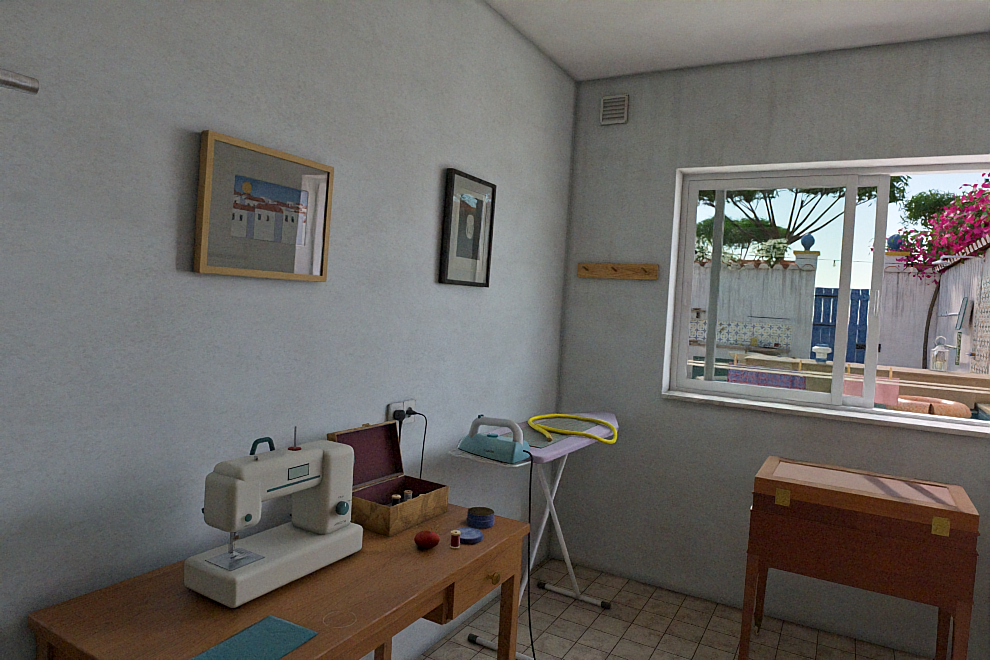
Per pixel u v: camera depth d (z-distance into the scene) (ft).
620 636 8.808
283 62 5.546
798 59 9.437
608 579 10.670
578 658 8.192
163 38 4.568
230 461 4.424
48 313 4.024
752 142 9.769
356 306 6.597
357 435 6.400
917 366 32.548
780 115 9.566
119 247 4.400
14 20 3.733
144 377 4.625
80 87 4.096
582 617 9.300
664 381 10.553
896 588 6.983
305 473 4.789
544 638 8.647
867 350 9.509
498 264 9.187
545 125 10.247
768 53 9.482
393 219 7.031
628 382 10.758
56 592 4.162
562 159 10.921
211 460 5.175
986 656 8.250
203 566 4.295
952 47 8.465
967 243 22.680
